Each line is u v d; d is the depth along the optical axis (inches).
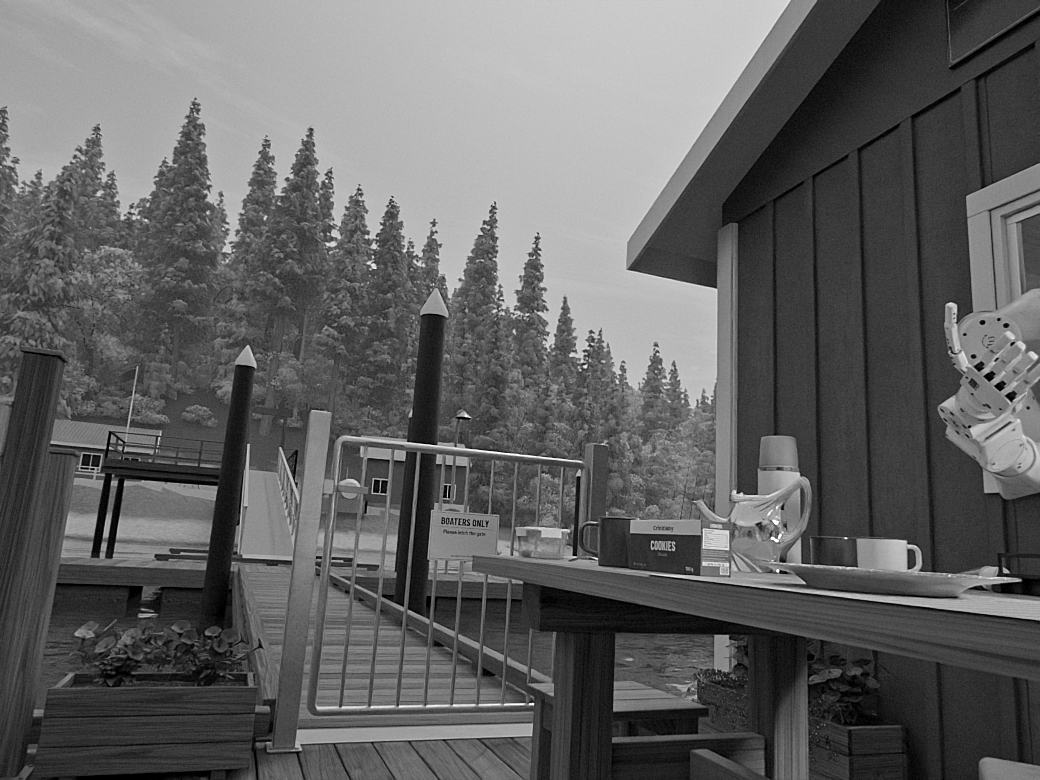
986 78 96.30
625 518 46.00
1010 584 41.77
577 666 52.53
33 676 86.99
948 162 100.18
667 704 64.34
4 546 74.79
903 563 52.03
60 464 91.35
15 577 74.72
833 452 113.21
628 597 37.12
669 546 40.62
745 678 108.31
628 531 45.95
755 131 133.72
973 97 96.94
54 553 89.67
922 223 102.96
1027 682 82.17
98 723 85.37
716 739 56.55
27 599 87.94
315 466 110.16
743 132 133.69
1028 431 56.43
